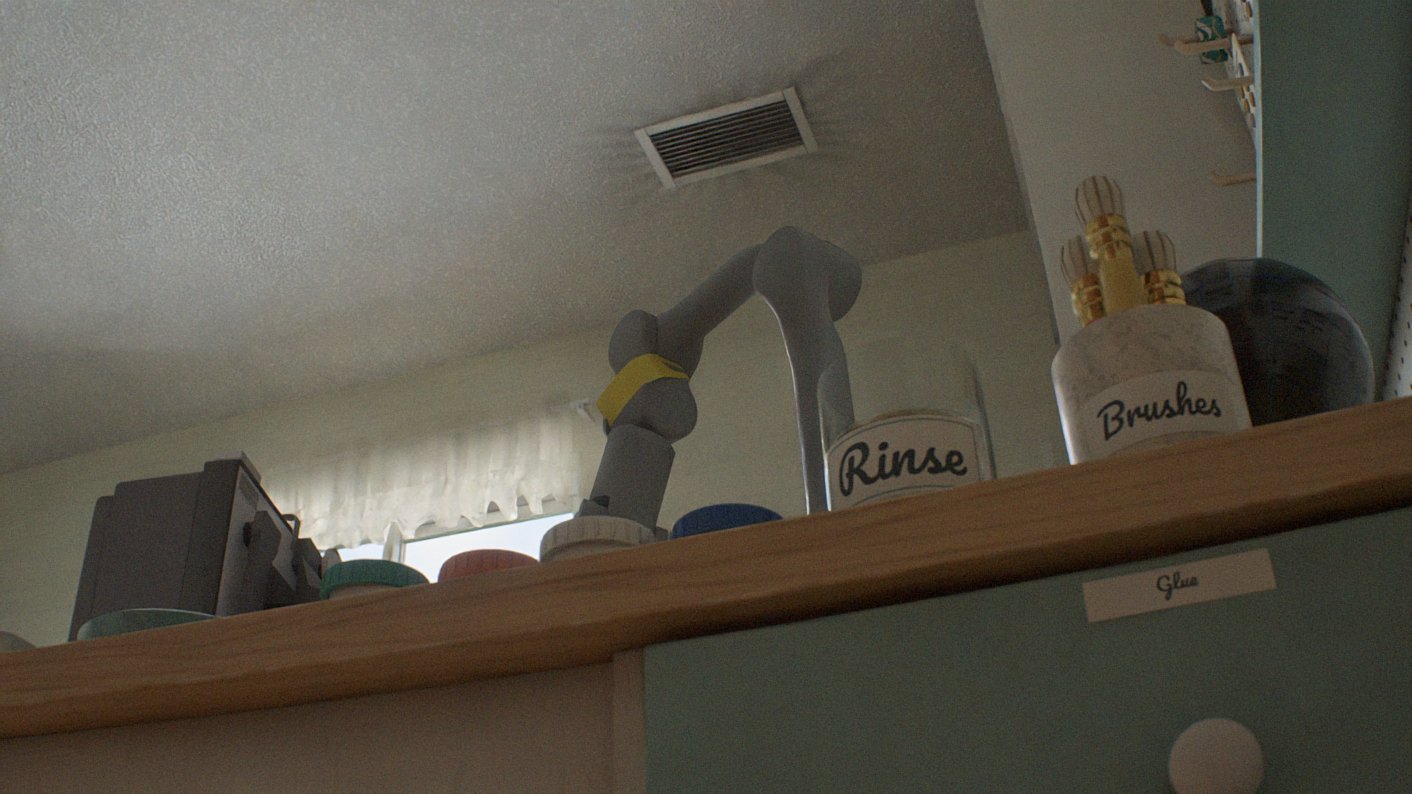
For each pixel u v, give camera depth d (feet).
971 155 9.092
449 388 10.964
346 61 8.235
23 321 10.428
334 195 9.307
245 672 1.922
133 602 2.967
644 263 10.052
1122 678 1.518
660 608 1.738
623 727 1.778
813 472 3.353
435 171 9.136
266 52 8.132
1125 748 1.476
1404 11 2.398
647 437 4.058
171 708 2.047
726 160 9.111
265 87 8.389
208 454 11.597
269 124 8.678
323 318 10.533
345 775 1.926
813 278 3.630
